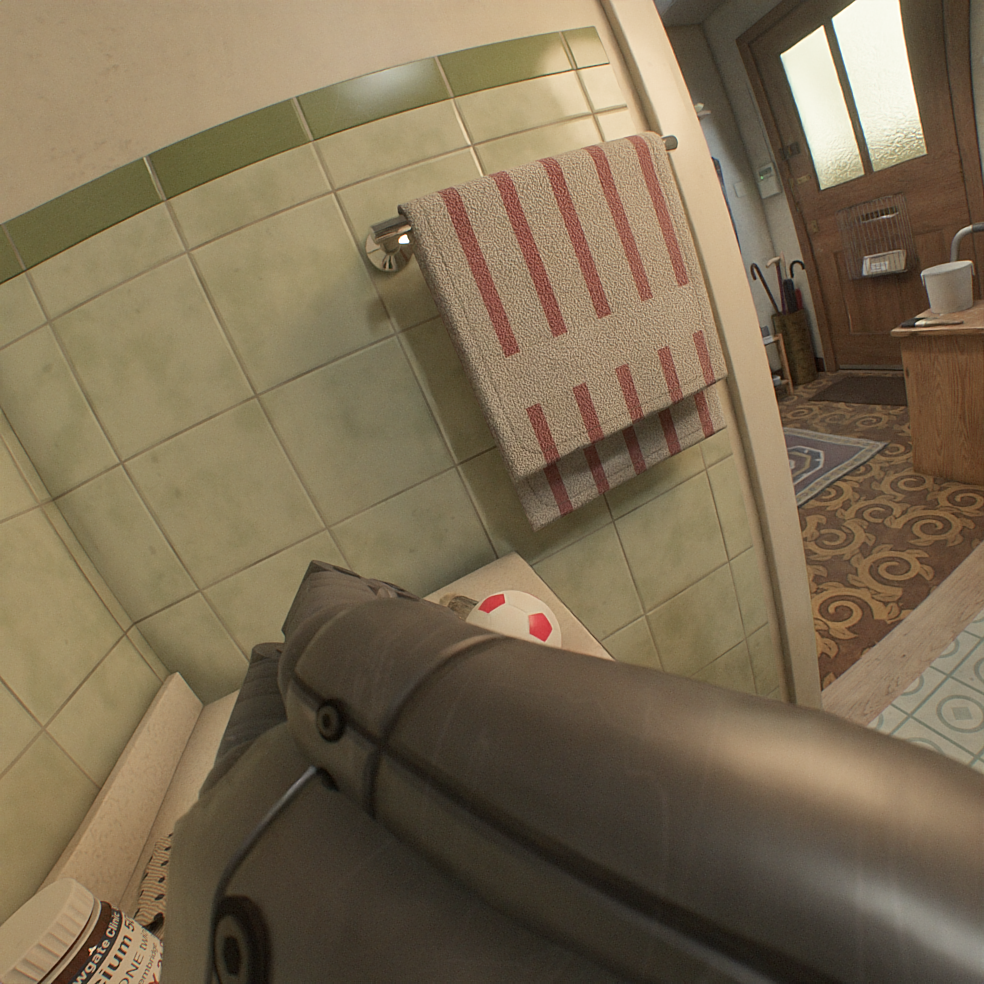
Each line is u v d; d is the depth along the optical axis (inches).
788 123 90.07
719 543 25.34
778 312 108.33
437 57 16.53
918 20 59.90
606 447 19.83
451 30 16.62
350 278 17.44
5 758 9.49
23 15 12.42
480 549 21.21
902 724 32.81
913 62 63.04
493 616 11.71
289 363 17.41
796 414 97.74
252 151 15.43
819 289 104.76
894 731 32.66
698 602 25.74
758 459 24.50
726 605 26.47
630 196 16.55
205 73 14.44
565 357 17.02
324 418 18.19
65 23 12.75
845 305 100.66
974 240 67.91
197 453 17.00
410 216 14.51
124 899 9.65
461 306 15.63
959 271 49.95
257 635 18.98
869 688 37.08
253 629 18.89
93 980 6.45
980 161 61.73
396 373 18.67
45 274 14.06
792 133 90.58
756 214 108.17
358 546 19.56
